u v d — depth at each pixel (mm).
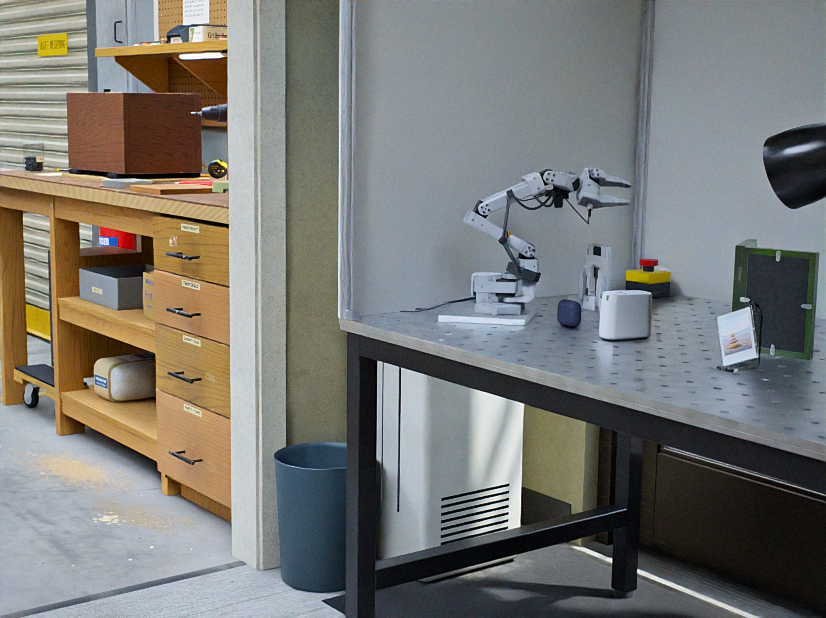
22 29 5907
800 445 1557
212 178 4291
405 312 2464
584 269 2545
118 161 3950
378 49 2356
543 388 1950
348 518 2440
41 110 5805
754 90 2542
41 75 5786
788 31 2465
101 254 4432
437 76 2444
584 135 2693
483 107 2521
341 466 3080
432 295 2511
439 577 2977
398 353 2258
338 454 3078
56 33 5607
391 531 3028
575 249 2723
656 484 3186
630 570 2891
